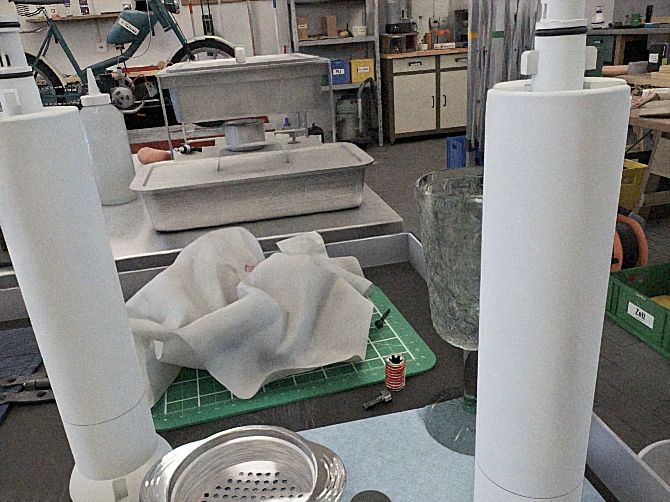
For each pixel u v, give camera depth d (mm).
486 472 258
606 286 216
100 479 335
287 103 966
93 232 293
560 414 227
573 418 230
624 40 4952
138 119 5268
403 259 663
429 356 463
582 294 207
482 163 3589
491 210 213
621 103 185
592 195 193
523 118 189
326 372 452
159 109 5274
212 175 750
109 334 310
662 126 1599
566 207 194
